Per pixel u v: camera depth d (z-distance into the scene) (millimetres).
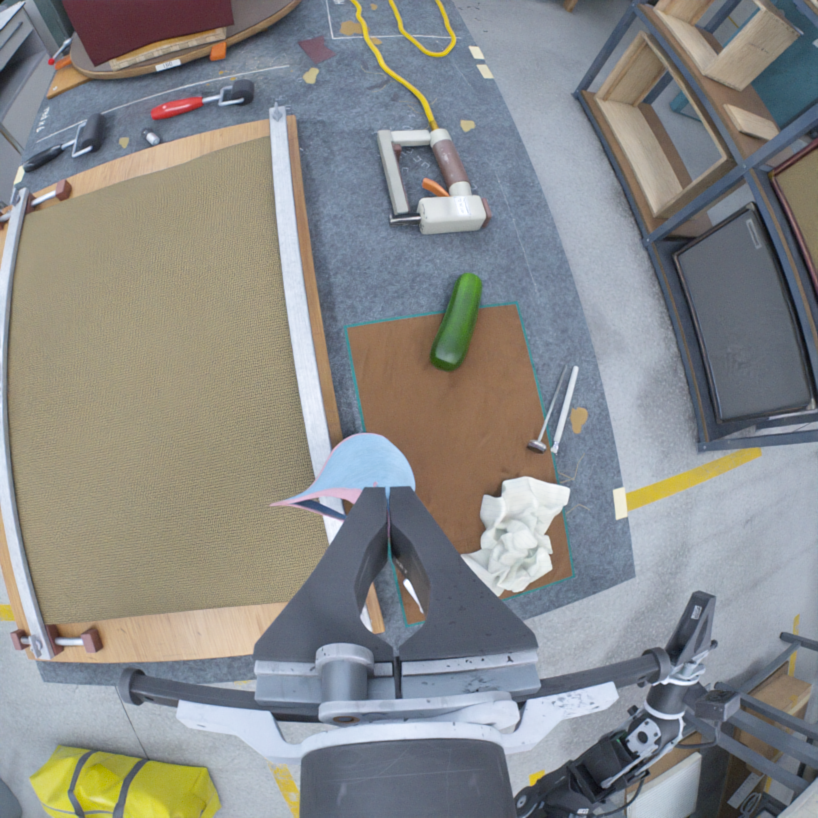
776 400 1212
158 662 468
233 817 1126
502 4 1836
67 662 437
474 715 85
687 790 1184
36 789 716
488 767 76
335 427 527
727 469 1626
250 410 487
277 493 481
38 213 466
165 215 500
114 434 478
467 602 127
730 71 965
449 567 140
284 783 1193
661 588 1509
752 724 1083
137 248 497
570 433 595
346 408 552
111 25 394
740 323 1328
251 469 481
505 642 114
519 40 1788
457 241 604
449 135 595
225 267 503
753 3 1353
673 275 1602
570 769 437
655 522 1535
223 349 495
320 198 581
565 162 1683
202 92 576
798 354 1079
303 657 108
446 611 124
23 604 386
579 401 603
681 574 1531
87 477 458
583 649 1430
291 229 505
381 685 104
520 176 639
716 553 1572
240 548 465
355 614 122
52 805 705
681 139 1877
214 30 515
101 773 905
